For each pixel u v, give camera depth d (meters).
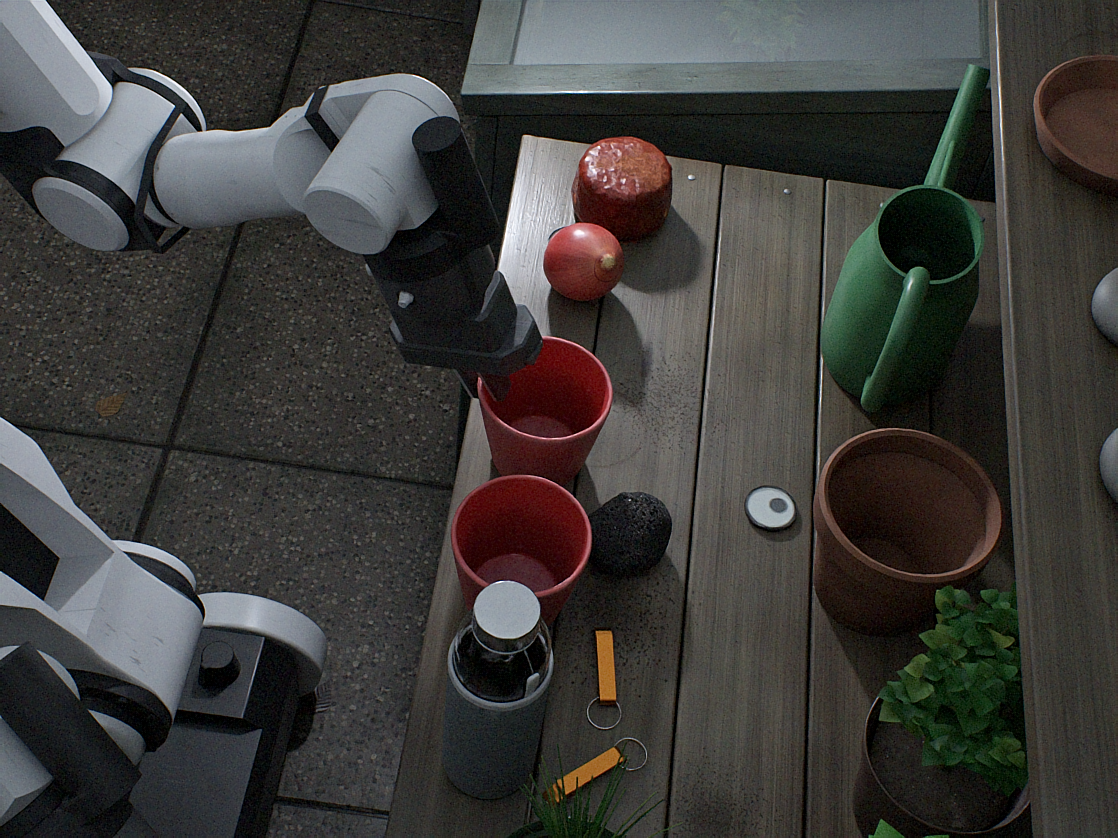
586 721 1.234
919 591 1.199
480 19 1.693
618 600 1.299
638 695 1.251
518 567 1.299
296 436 2.359
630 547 1.281
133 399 2.370
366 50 2.856
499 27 1.682
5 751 0.867
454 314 1.211
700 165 1.599
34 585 1.418
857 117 1.597
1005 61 1.176
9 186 2.589
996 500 1.235
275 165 1.156
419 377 2.443
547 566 1.299
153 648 1.455
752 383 1.443
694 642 1.283
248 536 2.252
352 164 1.087
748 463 1.391
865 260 1.370
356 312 2.506
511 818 1.183
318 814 2.027
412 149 1.107
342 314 2.501
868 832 1.186
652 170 1.503
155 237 1.252
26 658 0.861
